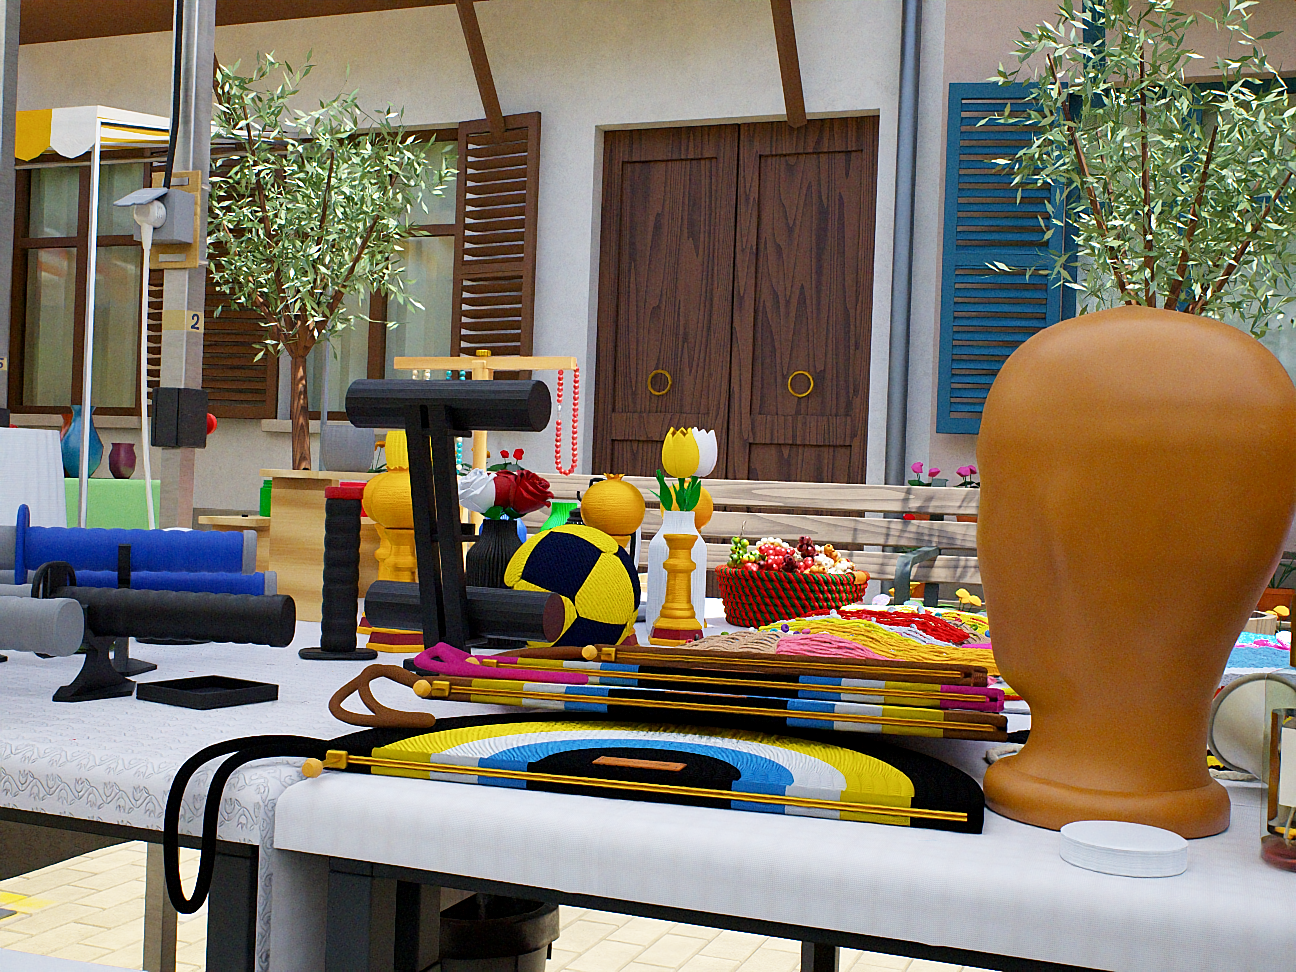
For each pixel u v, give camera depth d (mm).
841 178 5989
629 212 6325
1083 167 3990
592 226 6272
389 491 1460
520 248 6298
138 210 1894
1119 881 684
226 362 6830
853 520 4581
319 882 880
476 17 6067
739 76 6027
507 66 6412
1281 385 754
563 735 933
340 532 1397
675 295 6244
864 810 781
